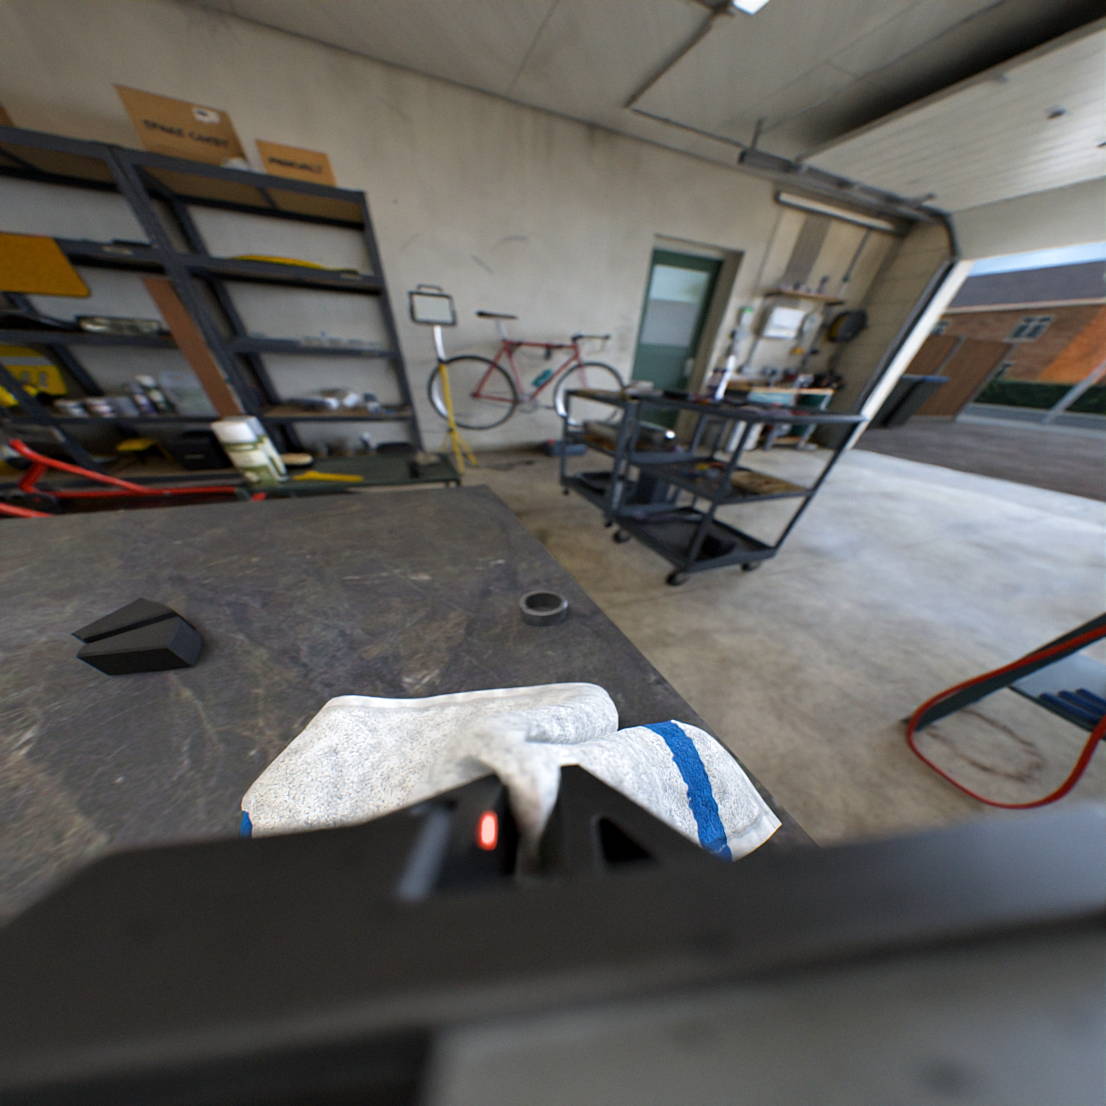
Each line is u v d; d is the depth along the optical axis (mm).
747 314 3360
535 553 400
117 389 2297
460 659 256
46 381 2170
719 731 925
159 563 345
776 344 3724
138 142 1738
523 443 3519
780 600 1464
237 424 801
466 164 2145
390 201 2143
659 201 2580
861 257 3388
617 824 57
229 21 1612
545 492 2487
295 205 1927
